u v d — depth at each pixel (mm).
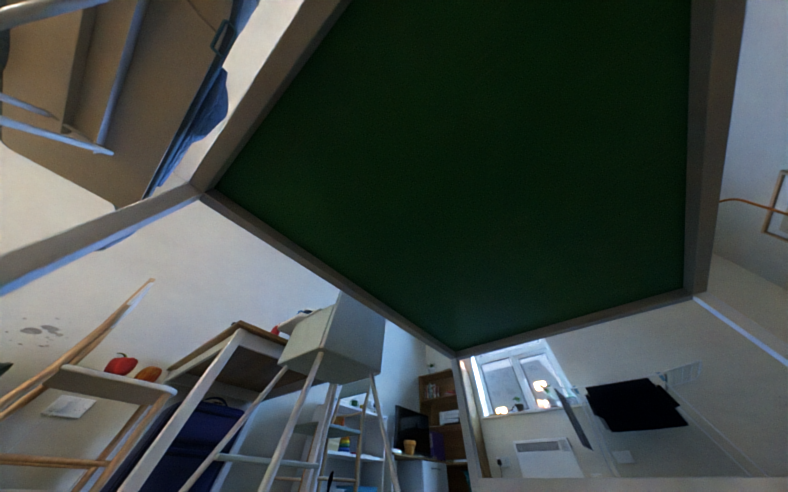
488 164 479
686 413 1843
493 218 571
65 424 1110
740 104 1572
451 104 407
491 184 509
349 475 1984
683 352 2185
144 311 1531
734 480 480
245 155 477
